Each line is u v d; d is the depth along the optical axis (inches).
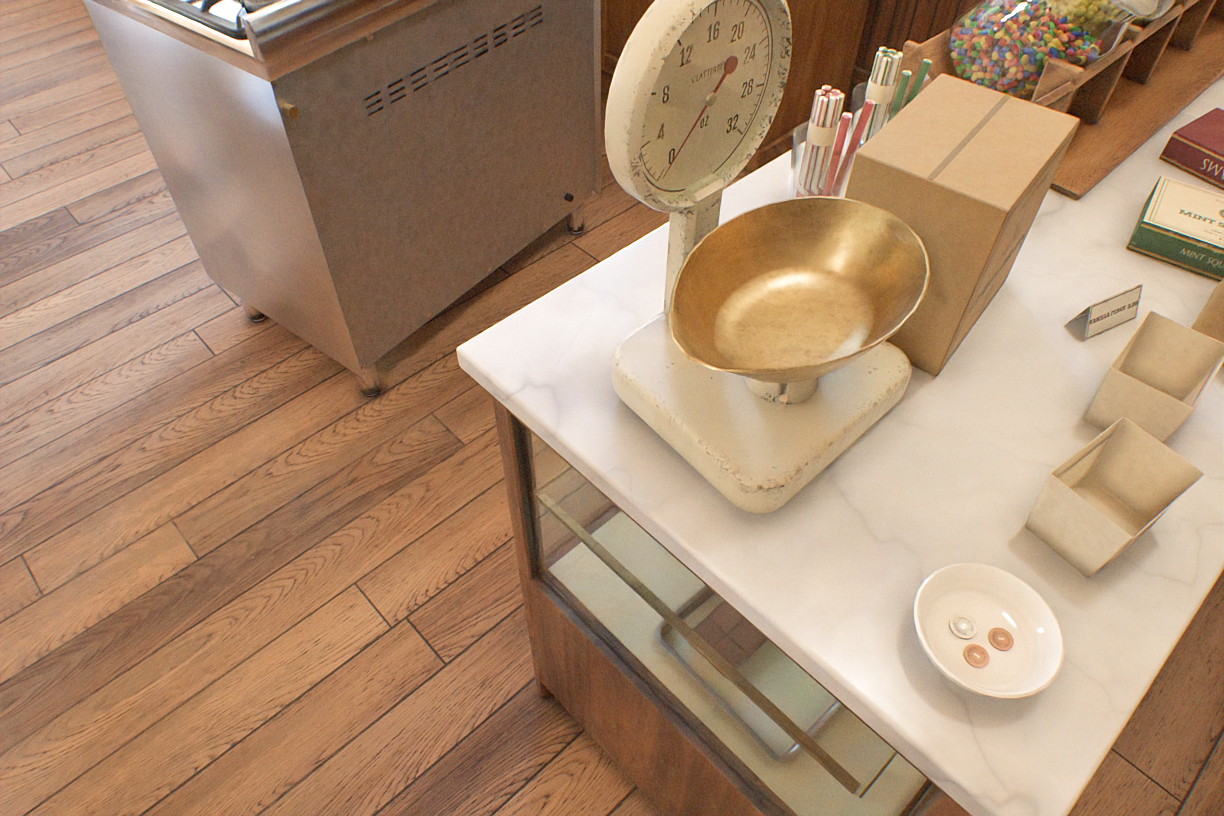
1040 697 23.91
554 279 90.59
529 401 31.44
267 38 51.34
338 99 58.81
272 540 68.48
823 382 29.47
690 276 26.60
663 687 41.85
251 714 58.87
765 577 26.51
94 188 101.94
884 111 39.40
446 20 63.54
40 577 66.01
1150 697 59.87
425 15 61.65
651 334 31.05
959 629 24.86
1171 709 59.28
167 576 66.18
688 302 26.28
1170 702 59.62
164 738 57.67
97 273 91.10
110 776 55.92
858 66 106.85
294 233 64.45
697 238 28.32
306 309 72.41
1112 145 42.84
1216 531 27.68
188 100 61.62
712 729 40.33
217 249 76.78
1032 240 38.19
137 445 75.04
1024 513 28.16
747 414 28.46
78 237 95.39
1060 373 32.54
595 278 36.20
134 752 57.01
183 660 61.50
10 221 97.46
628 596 45.09
